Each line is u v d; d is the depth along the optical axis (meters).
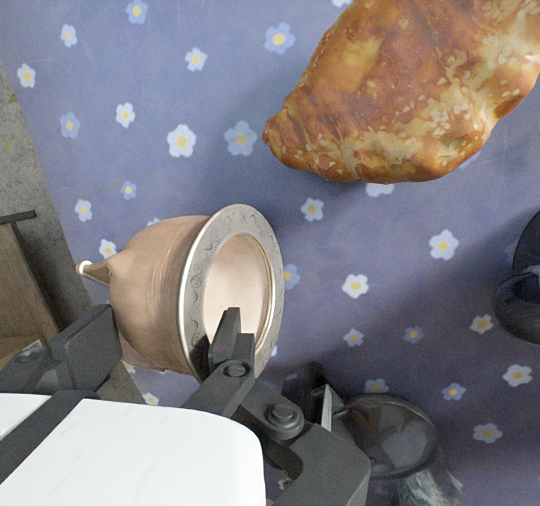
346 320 0.199
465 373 0.191
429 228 0.170
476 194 0.159
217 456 0.055
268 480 0.266
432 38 0.098
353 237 0.182
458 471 0.217
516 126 0.144
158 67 0.175
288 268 0.196
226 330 0.116
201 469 0.052
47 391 0.100
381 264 0.183
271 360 0.221
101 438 0.057
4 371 0.090
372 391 0.211
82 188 0.213
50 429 0.057
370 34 0.108
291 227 0.188
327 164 0.136
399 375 0.202
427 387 0.201
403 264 0.180
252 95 0.170
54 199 0.224
